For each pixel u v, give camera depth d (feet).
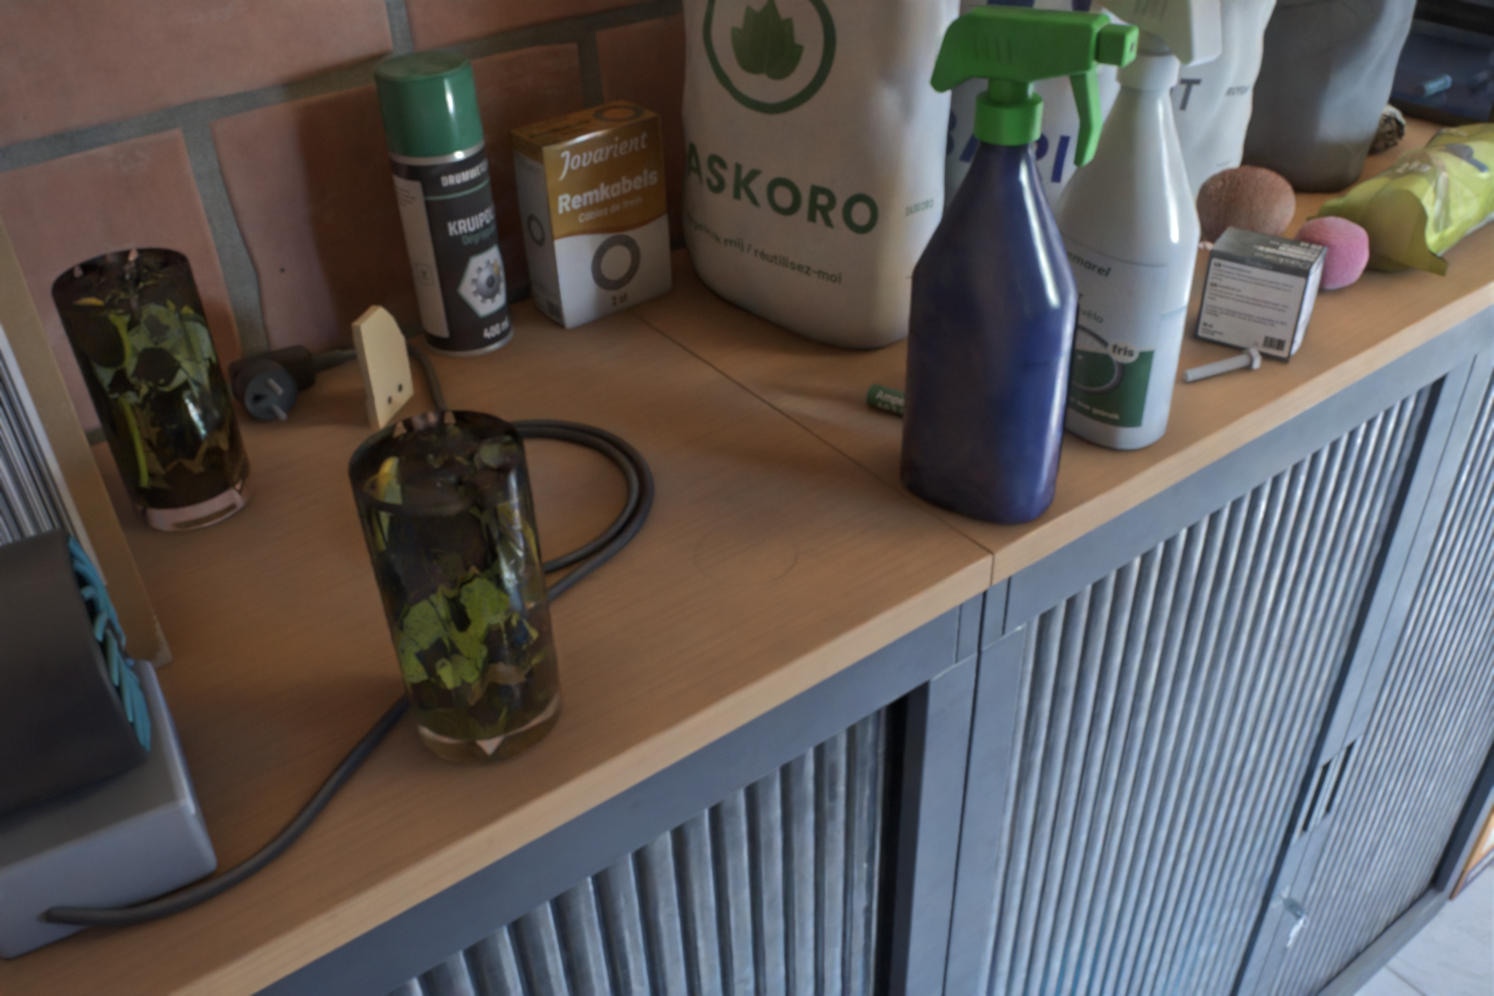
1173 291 2.394
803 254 2.856
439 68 2.670
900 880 2.821
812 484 2.530
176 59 2.590
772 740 2.198
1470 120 3.990
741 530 2.414
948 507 2.430
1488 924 6.636
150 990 1.639
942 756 2.586
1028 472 2.325
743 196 2.902
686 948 2.492
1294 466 3.141
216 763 1.965
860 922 2.851
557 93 3.156
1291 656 3.719
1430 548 4.069
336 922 1.753
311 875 1.785
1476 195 3.213
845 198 2.733
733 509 2.470
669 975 2.473
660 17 3.235
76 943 1.700
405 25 2.853
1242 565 3.206
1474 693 5.255
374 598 2.283
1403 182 3.093
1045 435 2.292
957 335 2.219
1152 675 3.182
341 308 3.074
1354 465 3.375
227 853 1.820
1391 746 4.832
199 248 2.801
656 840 2.241
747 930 2.571
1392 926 6.371
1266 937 4.930
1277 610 3.487
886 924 3.123
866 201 2.715
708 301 3.196
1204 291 2.891
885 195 2.699
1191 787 3.717
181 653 2.176
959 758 2.634
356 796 1.903
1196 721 3.525
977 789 2.748
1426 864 6.232
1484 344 3.350
